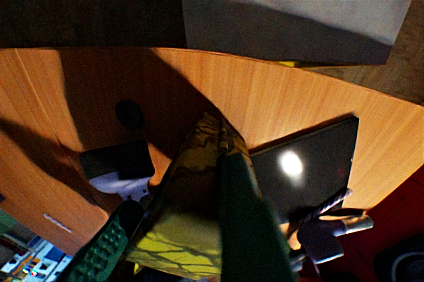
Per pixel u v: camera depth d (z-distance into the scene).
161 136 0.195
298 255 0.303
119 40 0.703
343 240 1.302
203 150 0.093
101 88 0.158
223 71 0.144
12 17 0.607
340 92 0.143
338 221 0.254
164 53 0.136
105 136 0.200
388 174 0.208
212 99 0.162
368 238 1.059
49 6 0.590
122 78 0.151
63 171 0.259
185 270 0.084
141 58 0.139
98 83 0.155
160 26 0.664
